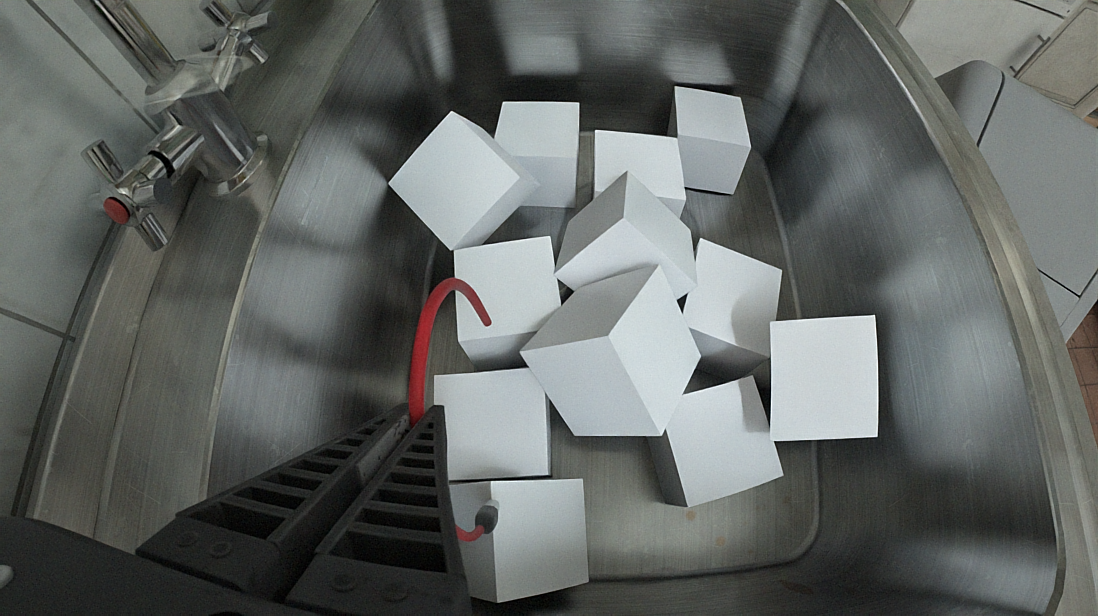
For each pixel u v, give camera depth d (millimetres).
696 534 375
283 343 239
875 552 261
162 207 207
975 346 202
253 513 69
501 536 277
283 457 229
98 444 156
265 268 221
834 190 381
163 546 50
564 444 418
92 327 158
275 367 230
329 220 291
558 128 465
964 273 213
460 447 333
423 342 144
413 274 457
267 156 236
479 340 376
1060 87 1162
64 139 142
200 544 54
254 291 212
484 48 451
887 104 279
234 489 74
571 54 458
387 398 389
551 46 448
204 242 216
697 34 415
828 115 376
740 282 379
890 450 279
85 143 156
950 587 172
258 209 222
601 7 397
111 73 163
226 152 207
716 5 377
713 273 383
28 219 129
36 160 129
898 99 264
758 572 336
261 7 285
